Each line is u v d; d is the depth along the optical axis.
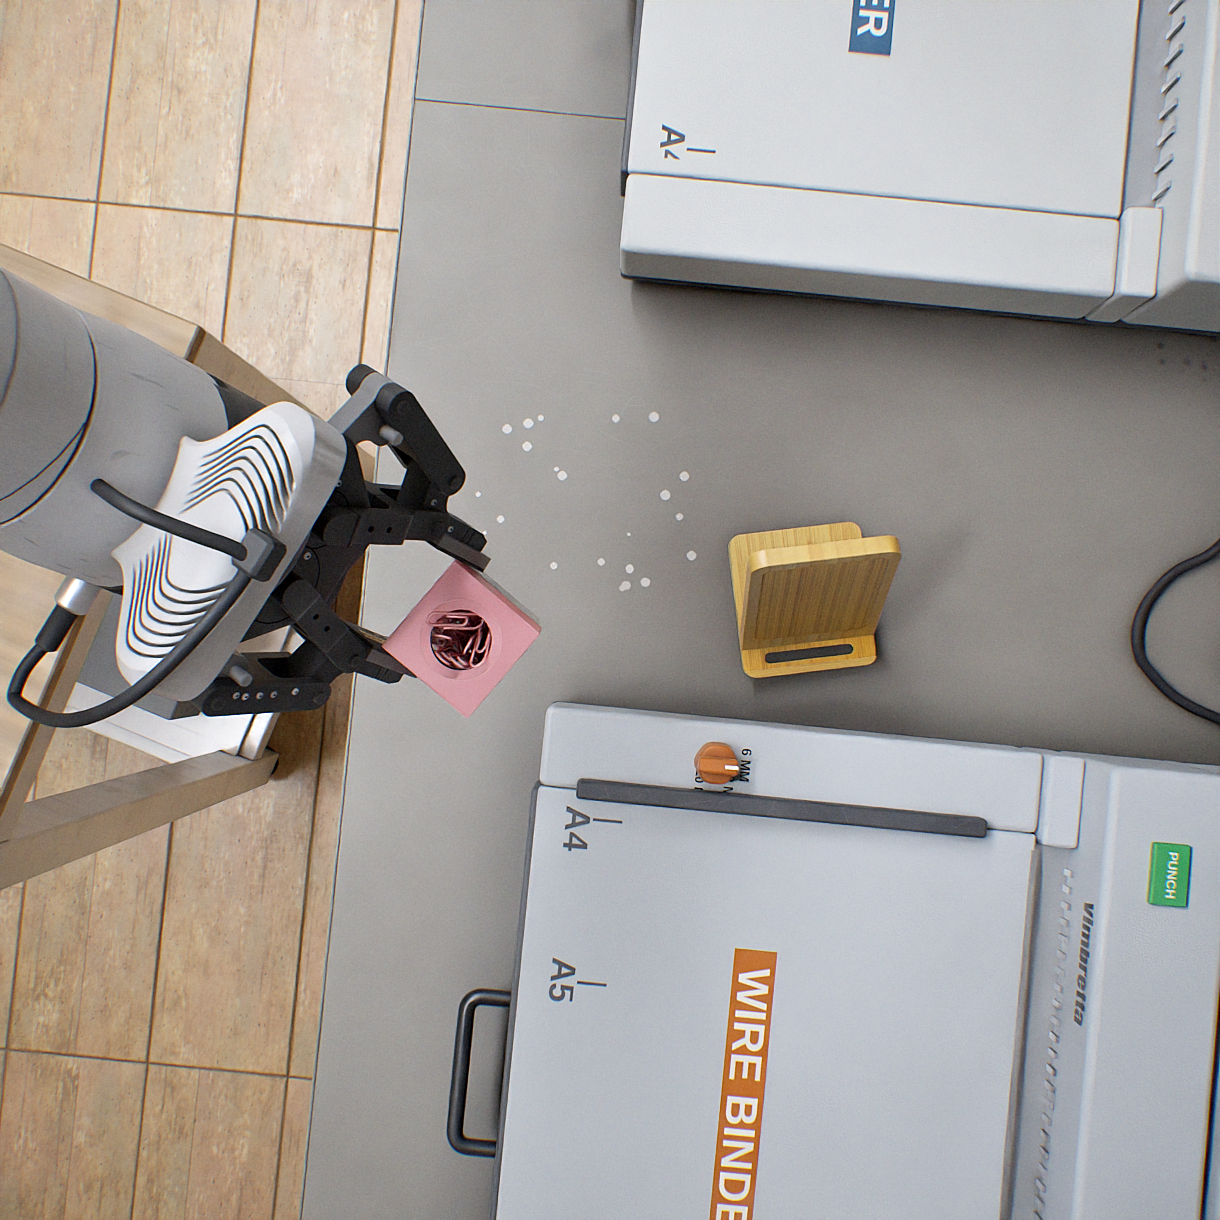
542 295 0.821
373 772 0.814
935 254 0.746
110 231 1.728
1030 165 0.747
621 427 0.819
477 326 0.820
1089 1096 0.691
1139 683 0.815
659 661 0.816
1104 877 0.695
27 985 1.706
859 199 0.747
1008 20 0.749
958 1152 0.734
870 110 0.748
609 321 0.821
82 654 0.938
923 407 0.819
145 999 1.705
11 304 0.366
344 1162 0.809
